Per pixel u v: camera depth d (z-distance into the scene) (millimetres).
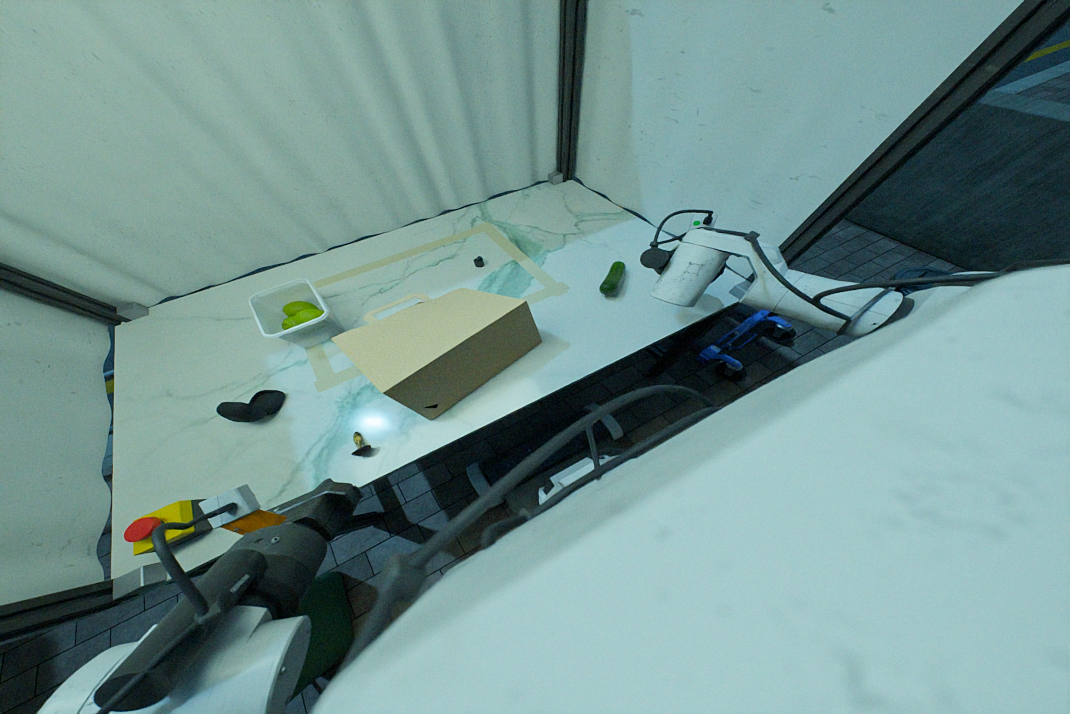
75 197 621
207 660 207
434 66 715
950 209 1686
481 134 898
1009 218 1553
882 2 414
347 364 720
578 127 981
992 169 1504
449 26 669
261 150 696
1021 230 1546
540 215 1016
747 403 120
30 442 540
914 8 399
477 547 1124
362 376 700
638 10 645
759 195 681
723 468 51
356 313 808
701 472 53
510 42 740
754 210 709
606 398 1429
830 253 1902
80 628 1043
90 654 1005
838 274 1801
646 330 738
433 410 613
